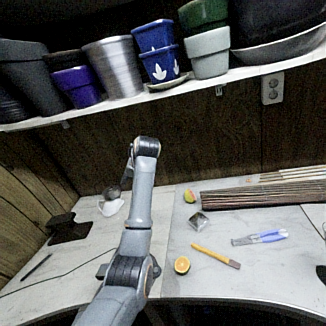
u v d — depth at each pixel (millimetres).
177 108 872
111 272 366
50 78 585
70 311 731
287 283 587
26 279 846
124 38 503
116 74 529
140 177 456
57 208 1075
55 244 948
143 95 554
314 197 755
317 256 632
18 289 820
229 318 865
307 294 566
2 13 656
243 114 861
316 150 925
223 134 923
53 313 716
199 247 726
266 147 941
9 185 875
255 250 683
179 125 917
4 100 628
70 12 647
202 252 724
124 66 528
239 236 744
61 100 621
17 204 893
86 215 1083
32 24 733
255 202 802
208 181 1071
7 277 875
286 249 662
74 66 539
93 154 1061
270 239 689
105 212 1046
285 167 994
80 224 986
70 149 1057
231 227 786
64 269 820
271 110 840
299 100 806
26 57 539
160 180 1124
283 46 447
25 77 557
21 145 943
